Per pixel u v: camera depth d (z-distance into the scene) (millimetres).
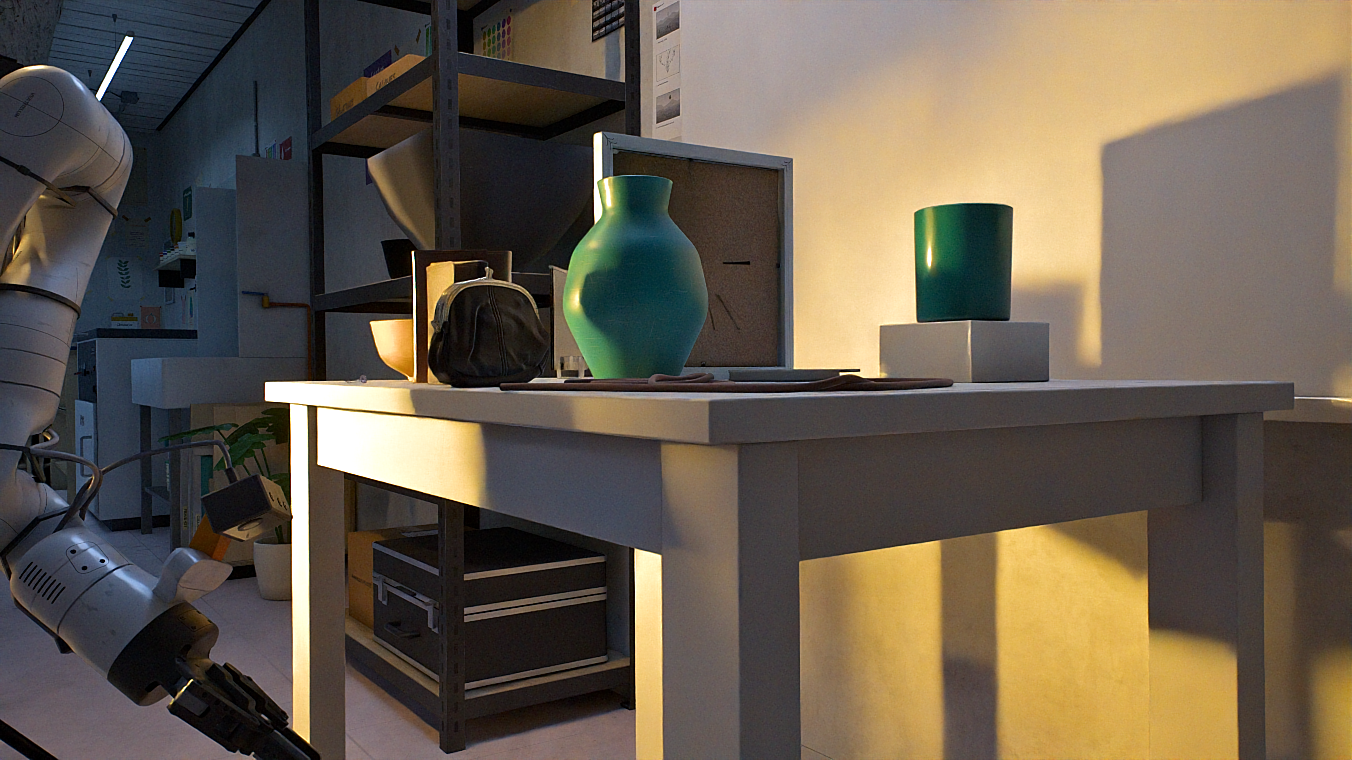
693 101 1868
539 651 2162
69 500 5550
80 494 828
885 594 1668
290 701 2337
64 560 779
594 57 2404
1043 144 1267
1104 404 657
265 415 3722
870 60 1504
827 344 1587
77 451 5393
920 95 1427
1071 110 1235
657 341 923
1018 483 664
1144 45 1160
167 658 764
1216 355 1099
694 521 533
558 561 2187
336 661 1156
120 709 2306
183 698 732
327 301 2623
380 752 2022
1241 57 1075
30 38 3919
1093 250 1214
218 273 4936
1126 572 1323
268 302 4213
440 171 1986
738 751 505
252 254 4201
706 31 1832
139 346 4851
